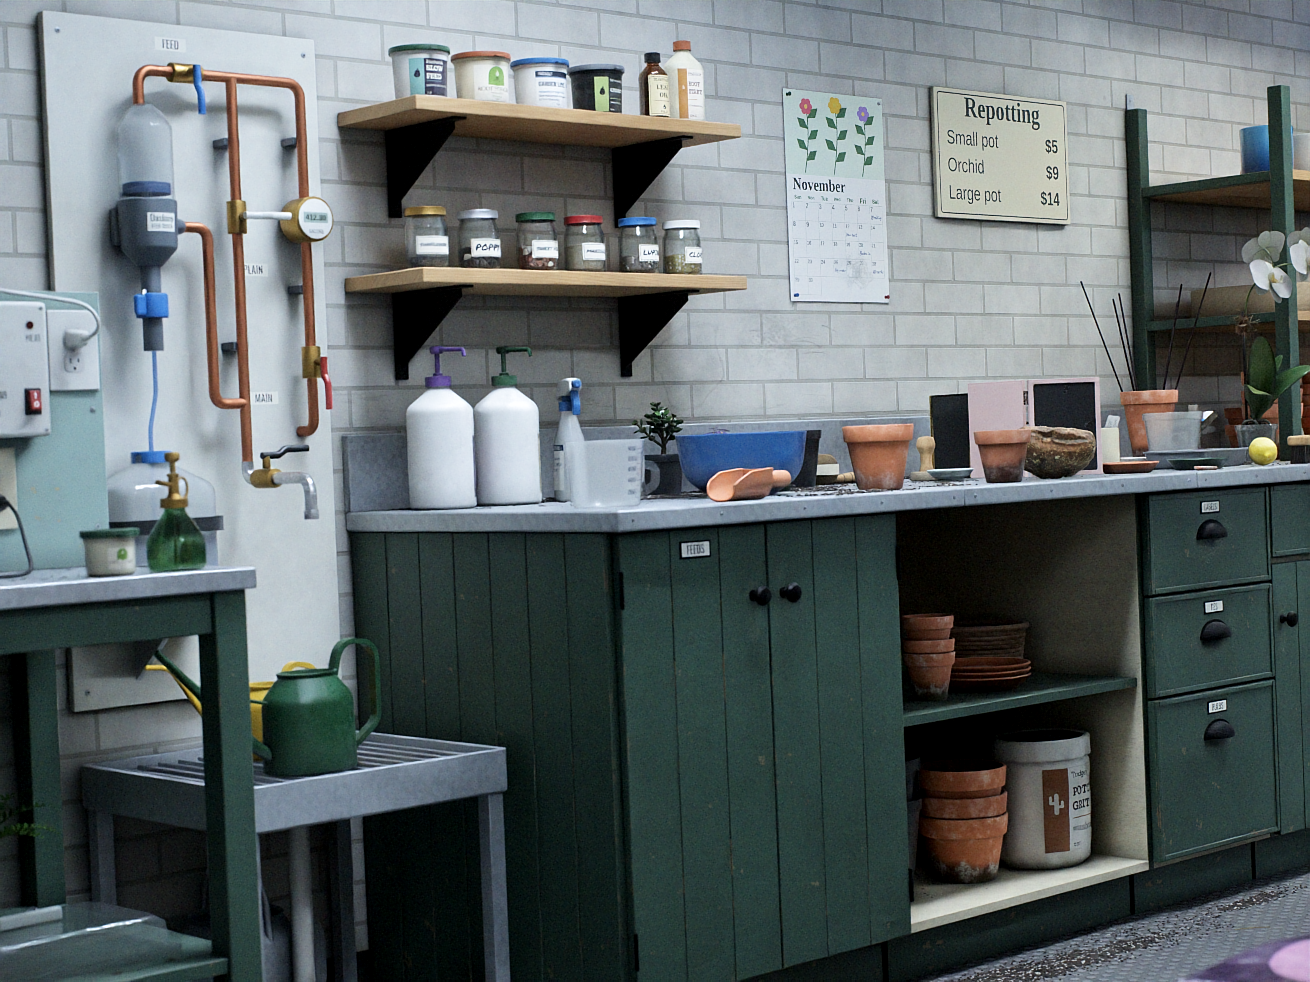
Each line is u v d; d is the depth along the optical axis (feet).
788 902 12.568
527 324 14.424
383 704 13.271
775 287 15.964
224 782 10.447
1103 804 15.229
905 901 13.232
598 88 14.026
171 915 12.626
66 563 11.242
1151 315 18.793
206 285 12.575
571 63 14.704
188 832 12.706
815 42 16.276
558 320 14.600
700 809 12.119
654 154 14.669
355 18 13.552
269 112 13.047
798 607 12.653
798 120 16.128
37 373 10.964
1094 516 15.181
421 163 13.482
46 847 11.883
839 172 16.413
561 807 12.108
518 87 13.788
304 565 13.169
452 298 13.317
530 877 12.329
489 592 12.488
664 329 15.233
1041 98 18.052
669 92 14.634
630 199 14.858
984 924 14.076
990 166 17.531
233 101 12.690
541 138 14.294
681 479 14.434
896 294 16.837
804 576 12.689
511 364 14.331
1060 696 14.425
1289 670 16.049
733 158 15.697
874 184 16.669
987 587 15.883
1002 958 14.038
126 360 12.400
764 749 12.455
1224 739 15.486
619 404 14.948
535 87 13.720
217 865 10.508
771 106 15.960
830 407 16.333
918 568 16.345
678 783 12.014
